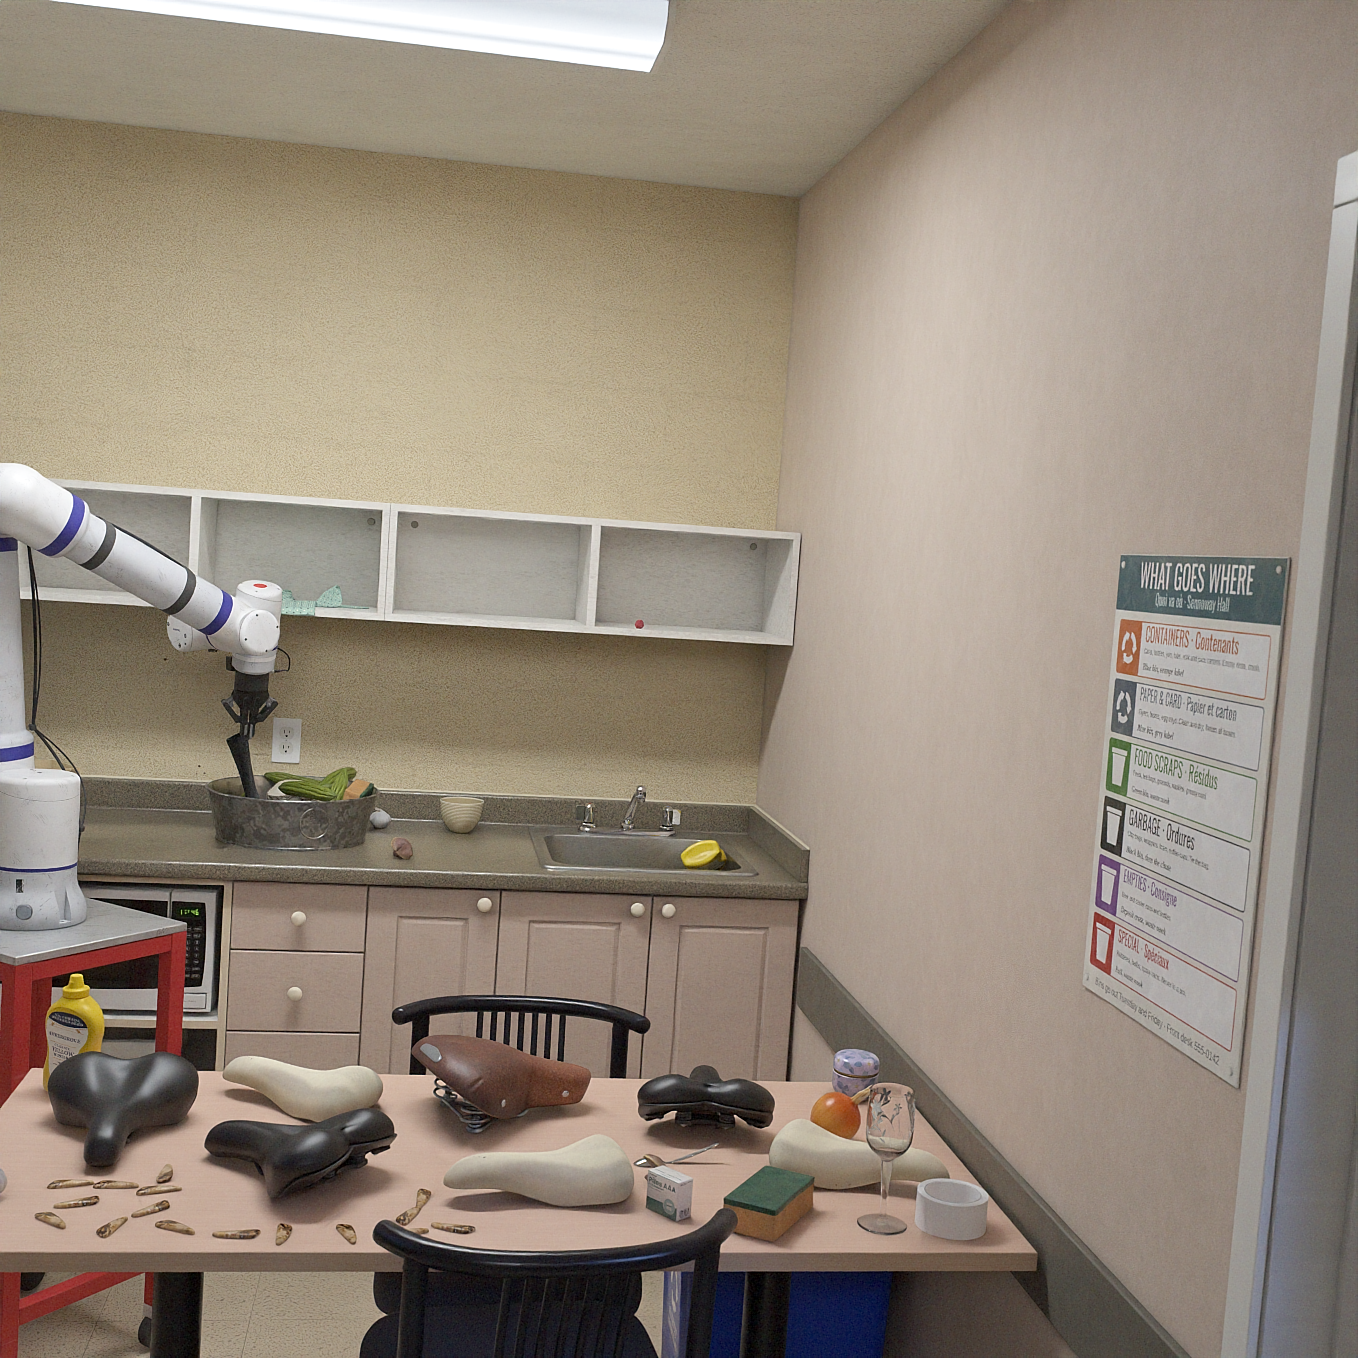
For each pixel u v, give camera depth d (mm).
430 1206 2231
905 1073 2868
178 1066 2477
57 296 3923
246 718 3690
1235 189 1881
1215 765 1844
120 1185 2219
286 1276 3573
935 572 2906
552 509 4160
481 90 3407
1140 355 2109
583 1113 2643
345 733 4125
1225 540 1858
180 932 3159
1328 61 1696
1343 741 1639
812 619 3801
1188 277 1986
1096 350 2251
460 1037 2611
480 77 3312
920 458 3033
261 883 3523
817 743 3688
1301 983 1656
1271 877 1692
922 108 3146
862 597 3379
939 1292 2673
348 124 3764
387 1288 2559
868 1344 2808
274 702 3708
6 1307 2896
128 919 3165
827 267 3848
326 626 4094
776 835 3959
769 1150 2534
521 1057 2585
